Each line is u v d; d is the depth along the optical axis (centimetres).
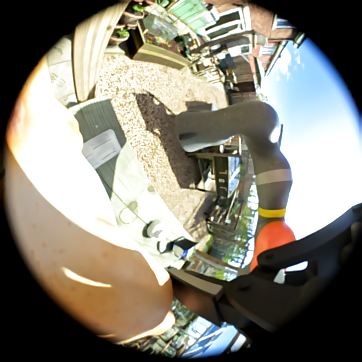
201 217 286.6
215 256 510.4
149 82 83.0
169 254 50.4
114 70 44.9
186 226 215.8
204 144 41.7
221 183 169.9
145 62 65.8
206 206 305.3
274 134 20.6
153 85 88.8
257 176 23.8
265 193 20.3
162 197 140.8
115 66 43.5
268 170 19.7
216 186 184.4
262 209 22.8
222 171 152.0
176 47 62.5
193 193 215.8
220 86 305.1
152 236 33.1
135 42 30.9
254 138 26.0
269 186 18.9
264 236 15.4
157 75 87.4
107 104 16.5
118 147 22.6
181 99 135.8
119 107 67.9
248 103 21.0
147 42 34.3
